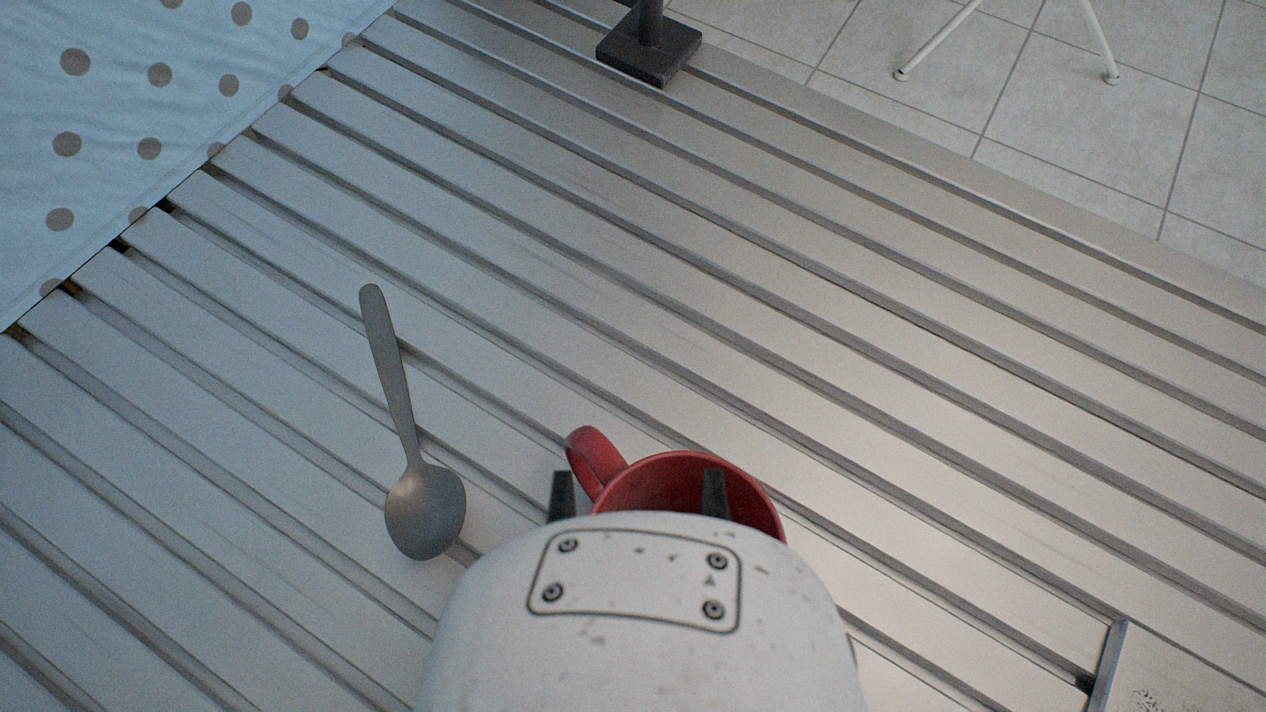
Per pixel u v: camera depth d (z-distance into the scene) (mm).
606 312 429
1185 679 333
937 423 402
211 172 598
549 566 113
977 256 456
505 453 386
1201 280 452
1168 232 1517
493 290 433
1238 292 449
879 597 358
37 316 416
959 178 485
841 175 483
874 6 1820
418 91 506
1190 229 1522
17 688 328
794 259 459
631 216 462
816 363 417
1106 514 381
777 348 421
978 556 369
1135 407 410
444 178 473
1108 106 1682
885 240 459
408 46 527
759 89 517
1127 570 368
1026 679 343
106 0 373
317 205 458
